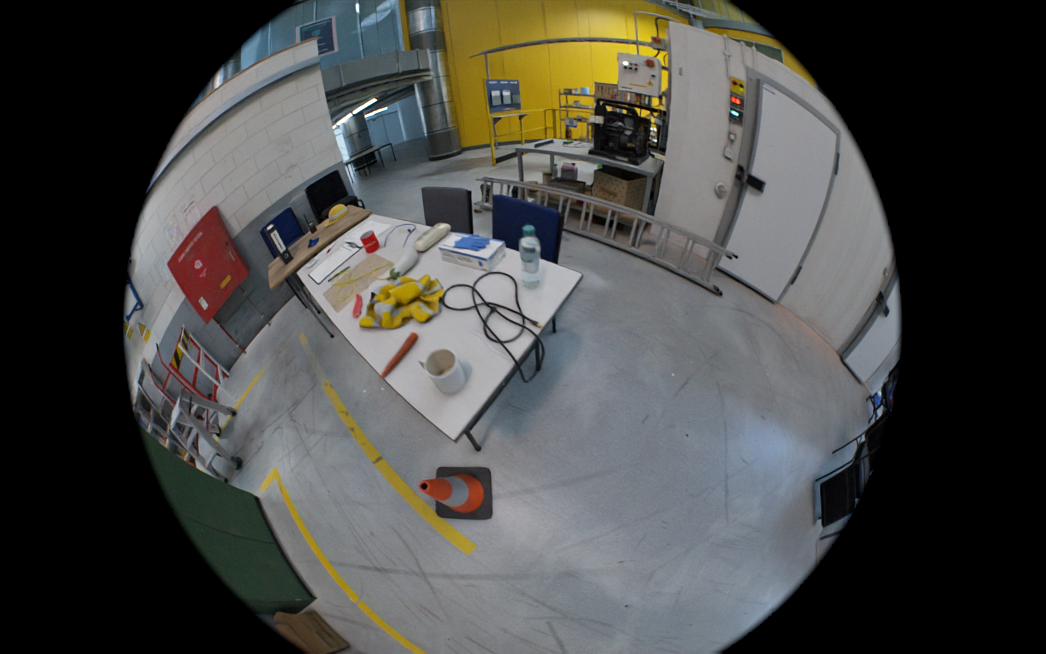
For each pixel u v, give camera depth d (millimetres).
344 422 1294
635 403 1267
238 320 1625
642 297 1769
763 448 873
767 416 994
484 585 708
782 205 1003
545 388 1390
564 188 2411
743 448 930
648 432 1148
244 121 671
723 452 961
